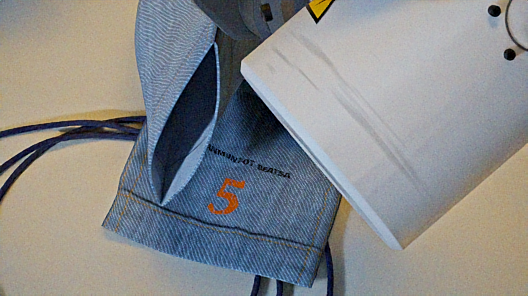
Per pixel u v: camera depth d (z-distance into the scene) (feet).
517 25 1.165
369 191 1.171
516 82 1.178
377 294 2.192
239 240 2.191
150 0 2.180
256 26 1.701
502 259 2.252
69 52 2.364
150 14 2.170
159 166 2.137
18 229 2.176
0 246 2.157
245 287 2.170
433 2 1.170
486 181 2.328
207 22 1.985
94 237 2.185
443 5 1.167
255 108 2.331
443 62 1.163
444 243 2.255
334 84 1.170
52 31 2.383
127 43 2.388
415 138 1.168
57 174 2.236
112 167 2.255
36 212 2.196
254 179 2.250
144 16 2.176
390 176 1.172
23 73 2.330
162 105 2.027
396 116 1.163
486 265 2.243
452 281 2.220
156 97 2.070
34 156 2.238
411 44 1.165
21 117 2.285
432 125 1.169
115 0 2.434
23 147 2.255
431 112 1.166
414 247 2.244
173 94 1.985
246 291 2.167
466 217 2.286
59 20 2.397
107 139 2.282
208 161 2.256
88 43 2.379
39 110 2.296
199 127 2.158
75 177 2.237
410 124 1.165
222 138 2.283
